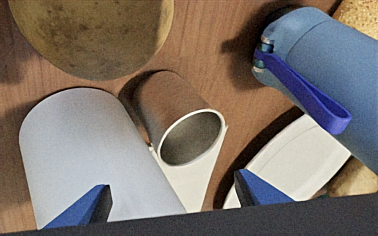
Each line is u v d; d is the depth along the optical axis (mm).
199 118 229
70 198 141
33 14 102
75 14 99
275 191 96
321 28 213
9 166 208
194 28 216
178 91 202
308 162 451
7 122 189
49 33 104
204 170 327
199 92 259
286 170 428
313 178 496
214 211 51
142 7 105
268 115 336
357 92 182
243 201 105
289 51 220
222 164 351
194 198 350
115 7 100
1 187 216
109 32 106
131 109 232
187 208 355
